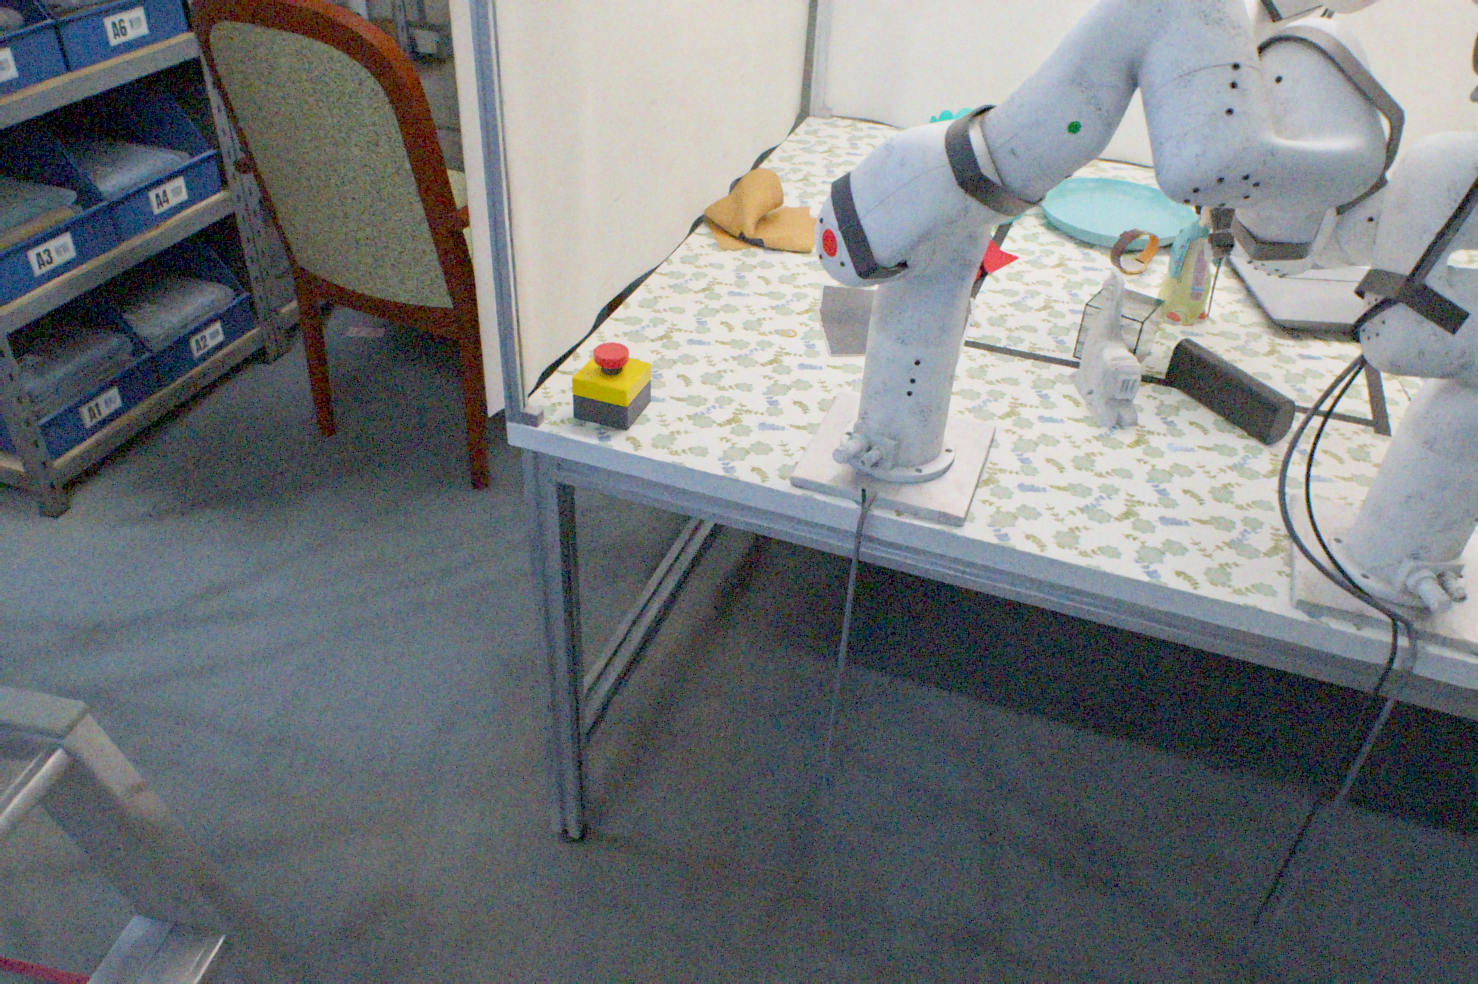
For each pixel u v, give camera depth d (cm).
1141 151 206.5
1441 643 108.0
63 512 233.8
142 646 205.2
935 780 189.1
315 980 156.6
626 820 180.0
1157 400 141.8
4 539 226.7
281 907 165.2
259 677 200.5
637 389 130.7
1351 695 209.2
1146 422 137.6
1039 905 171.1
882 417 121.1
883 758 192.4
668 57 151.9
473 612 216.1
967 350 149.7
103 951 158.6
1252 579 114.9
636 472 128.9
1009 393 141.5
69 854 170.5
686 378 140.8
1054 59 89.4
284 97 196.7
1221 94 83.2
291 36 185.9
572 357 143.6
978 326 155.1
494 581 223.4
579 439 129.2
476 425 236.6
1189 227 151.6
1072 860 177.8
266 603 215.5
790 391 139.5
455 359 289.7
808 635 215.3
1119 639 218.3
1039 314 158.8
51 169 227.7
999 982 161.0
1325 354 153.3
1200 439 135.1
